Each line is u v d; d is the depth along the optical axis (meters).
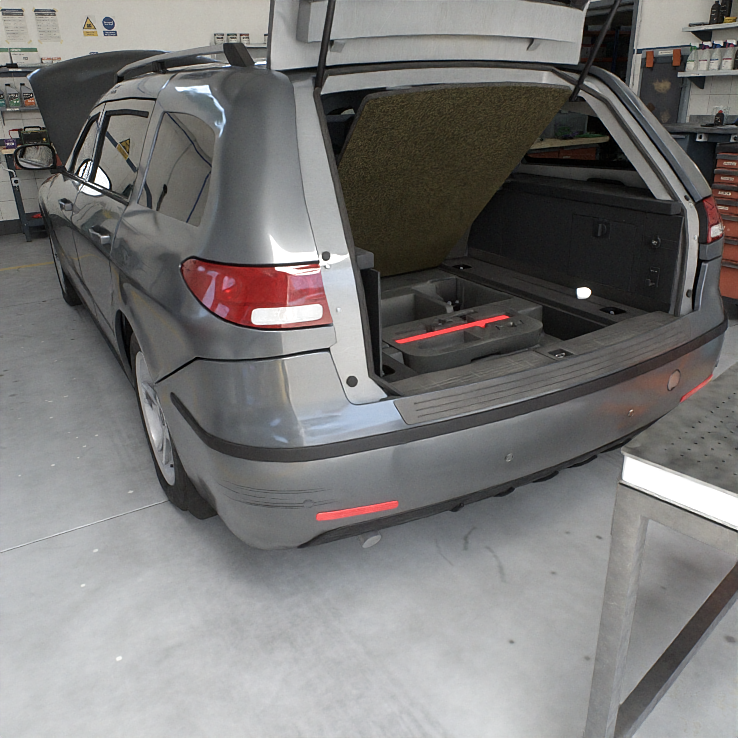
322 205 1.478
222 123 1.576
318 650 1.675
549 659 1.623
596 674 1.187
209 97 1.715
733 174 3.462
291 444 1.440
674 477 0.962
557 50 2.065
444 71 1.870
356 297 1.445
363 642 1.694
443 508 1.693
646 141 2.003
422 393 1.523
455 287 2.603
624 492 1.033
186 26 7.292
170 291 1.560
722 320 2.085
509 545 2.029
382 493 1.540
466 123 1.872
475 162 2.085
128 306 1.967
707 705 1.489
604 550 1.992
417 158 1.939
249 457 1.452
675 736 1.422
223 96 1.644
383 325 2.387
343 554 2.018
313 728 1.471
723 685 1.536
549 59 2.070
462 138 1.934
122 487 2.408
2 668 1.657
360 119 1.677
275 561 1.999
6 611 1.842
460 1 1.780
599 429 1.790
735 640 1.657
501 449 1.623
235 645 1.700
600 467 2.419
